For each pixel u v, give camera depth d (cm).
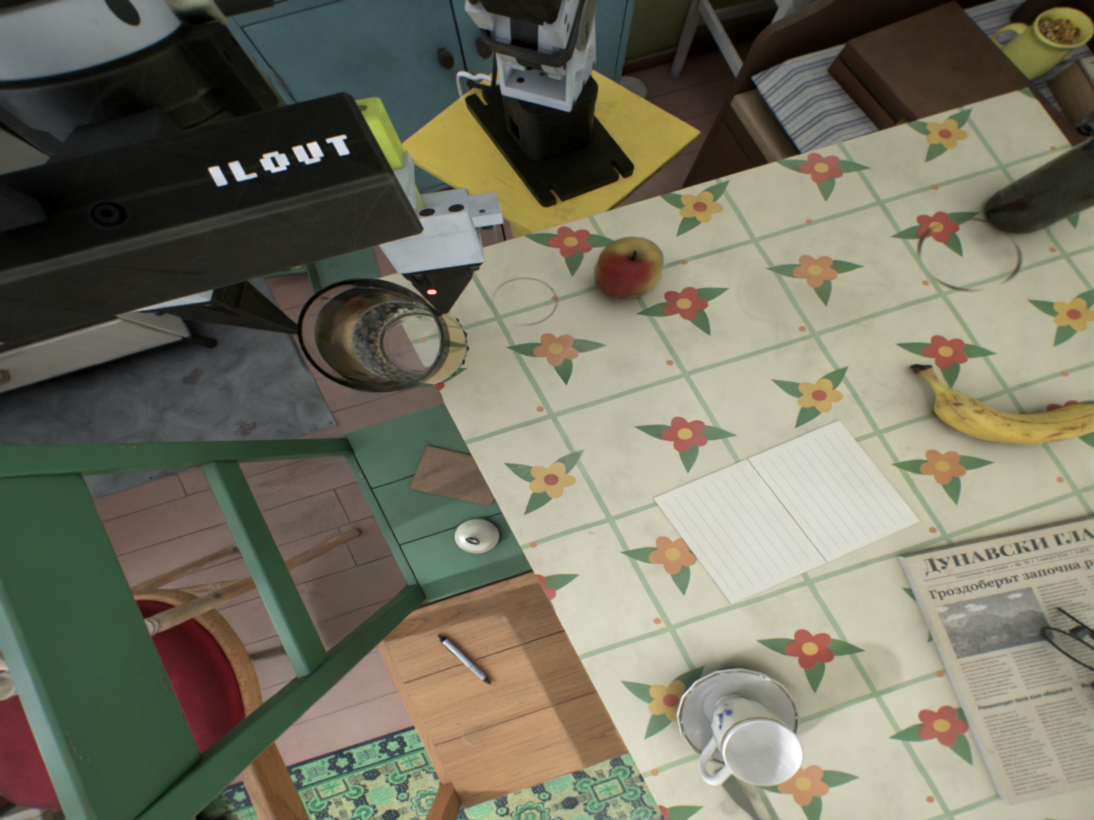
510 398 37.4
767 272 38.7
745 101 83.6
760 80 78.3
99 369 113.6
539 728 62.3
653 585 35.6
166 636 60.0
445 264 17.8
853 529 36.1
